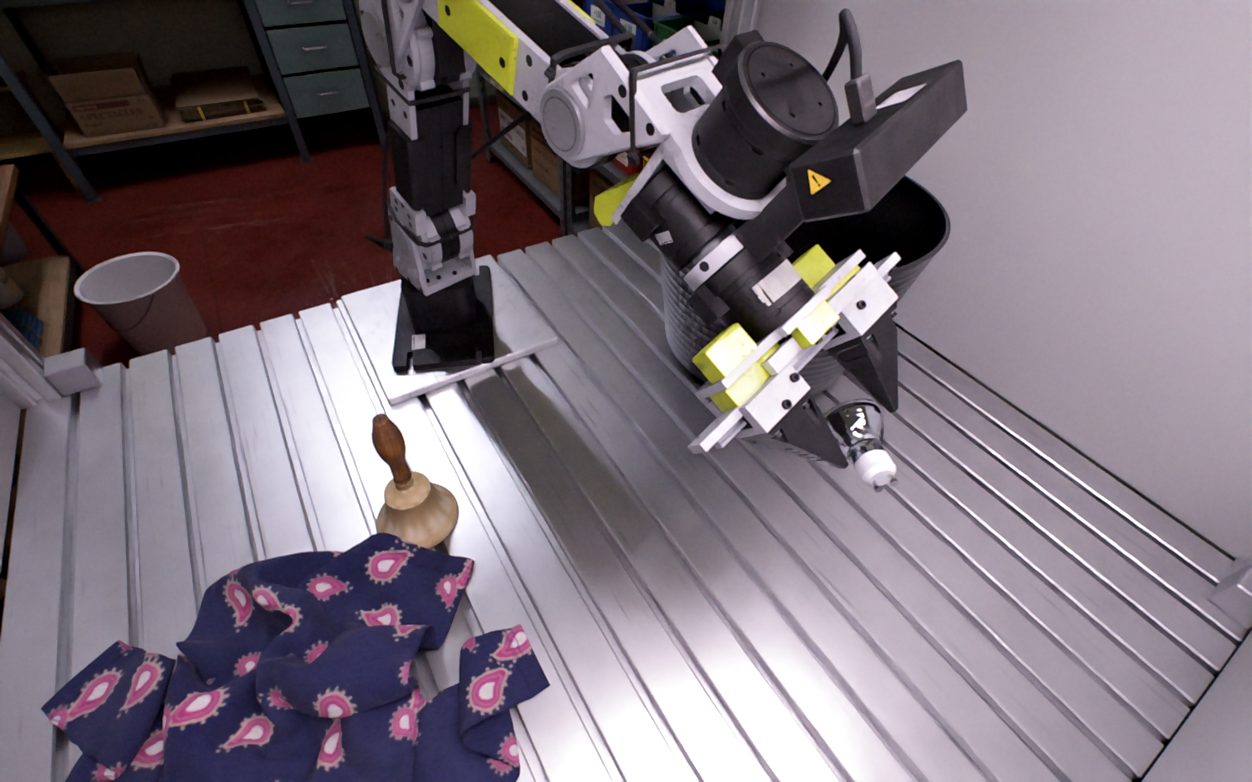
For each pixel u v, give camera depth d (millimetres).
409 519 536
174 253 2285
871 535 588
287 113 2712
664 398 710
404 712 428
